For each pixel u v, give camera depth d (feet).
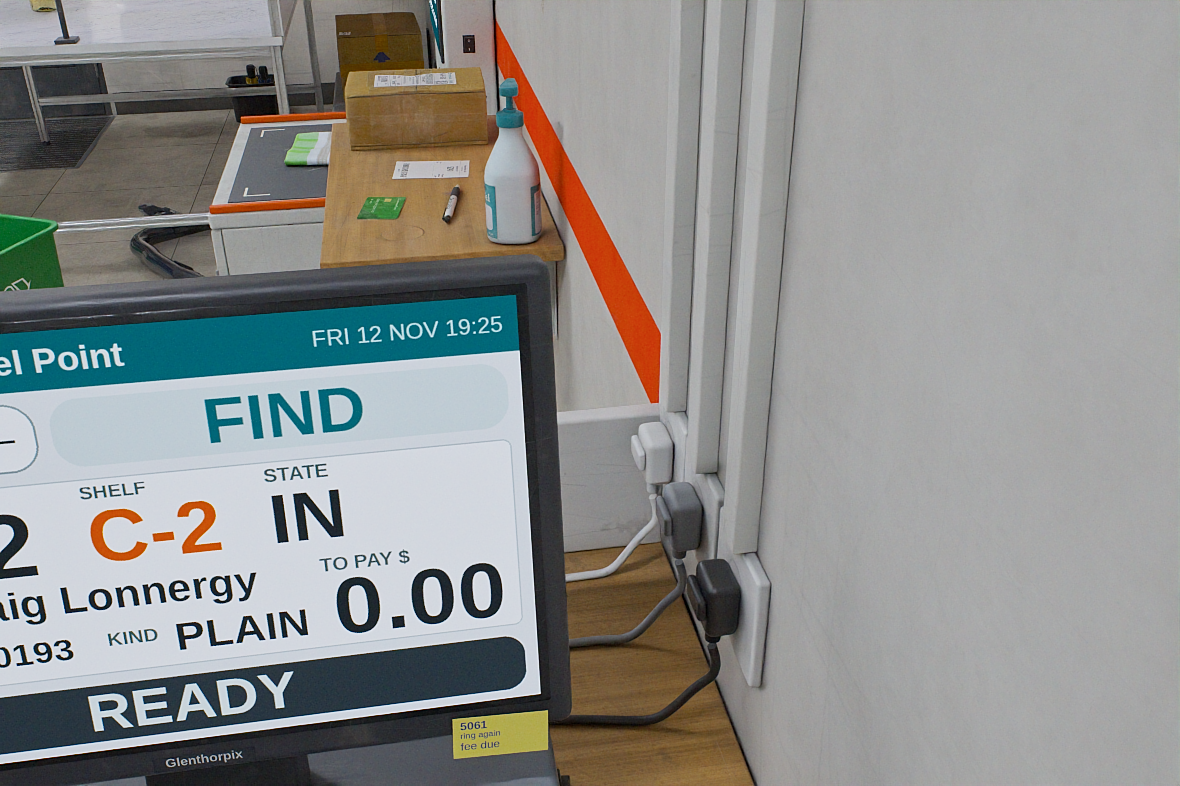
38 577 1.709
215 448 1.696
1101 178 1.033
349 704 1.862
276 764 1.976
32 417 1.637
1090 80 1.036
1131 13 0.970
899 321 1.491
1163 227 0.954
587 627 2.818
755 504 2.182
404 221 4.800
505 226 4.506
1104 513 1.075
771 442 2.090
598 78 3.509
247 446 1.703
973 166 1.262
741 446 2.110
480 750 1.919
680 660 2.712
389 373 1.707
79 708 1.783
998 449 1.263
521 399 1.755
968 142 1.268
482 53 6.711
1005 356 1.230
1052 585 1.177
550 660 1.906
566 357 4.863
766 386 2.052
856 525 1.707
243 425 1.693
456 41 6.651
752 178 1.891
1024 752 1.266
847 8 1.567
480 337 1.714
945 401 1.380
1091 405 1.080
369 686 1.858
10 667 1.744
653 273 2.971
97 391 1.641
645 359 3.168
